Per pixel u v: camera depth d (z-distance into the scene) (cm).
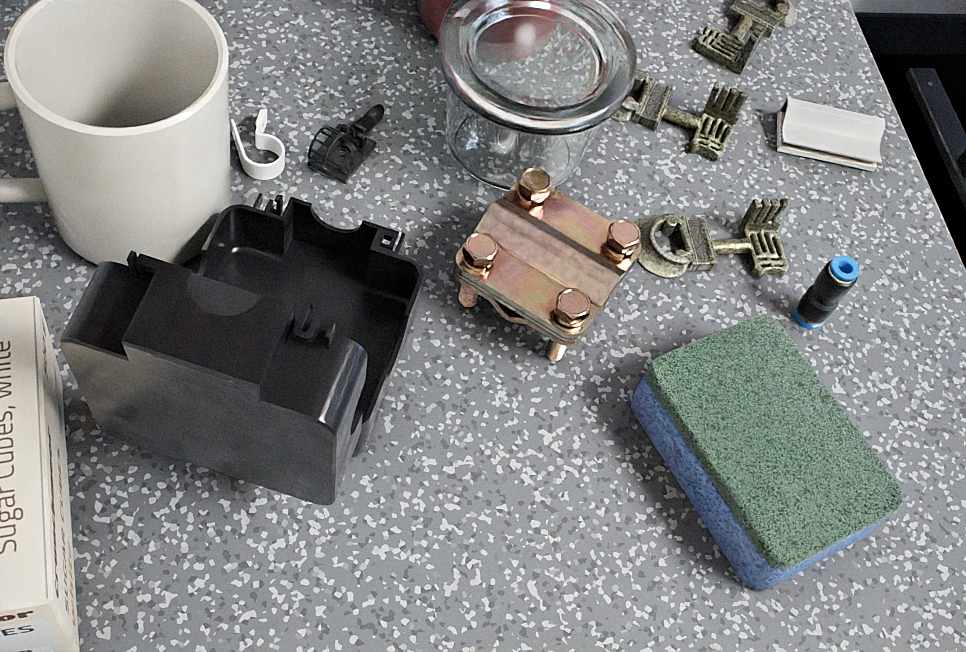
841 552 44.9
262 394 32.0
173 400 34.1
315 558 41.5
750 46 56.7
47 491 35.4
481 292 45.8
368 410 41.8
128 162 40.2
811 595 43.7
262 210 45.7
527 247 46.0
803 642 42.7
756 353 45.4
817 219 53.9
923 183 56.3
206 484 42.3
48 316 44.9
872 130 55.8
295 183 50.3
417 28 56.4
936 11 191.8
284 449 35.0
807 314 49.7
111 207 42.3
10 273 45.7
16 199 44.8
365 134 51.7
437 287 48.5
